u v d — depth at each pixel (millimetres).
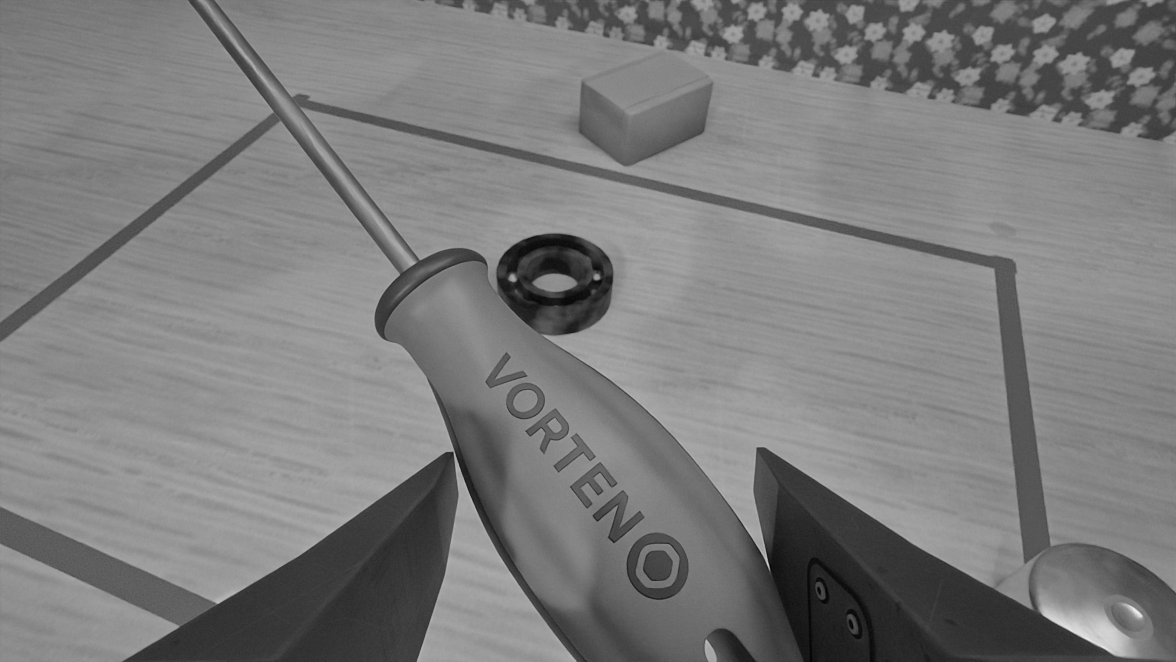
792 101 583
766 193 491
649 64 521
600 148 520
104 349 370
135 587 284
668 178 499
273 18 651
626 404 116
